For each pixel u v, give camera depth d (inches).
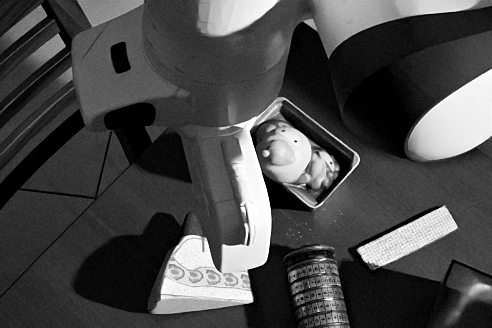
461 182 33.24
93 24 72.55
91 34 18.55
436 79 13.61
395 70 13.74
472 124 14.44
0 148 38.83
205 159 19.58
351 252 32.28
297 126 33.24
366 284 31.74
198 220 33.07
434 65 13.52
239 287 31.20
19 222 65.24
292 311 31.44
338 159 32.68
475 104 14.04
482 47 13.39
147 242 32.79
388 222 32.70
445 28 13.50
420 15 13.74
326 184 31.34
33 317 31.72
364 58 14.19
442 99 13.80
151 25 16.94
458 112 14.06
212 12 15.03
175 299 29.41
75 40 18.61
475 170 33.42
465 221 32.57
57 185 66.39
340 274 31.94
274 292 31.77
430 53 13.47
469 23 13.44
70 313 31.74
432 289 31.54
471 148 15.56
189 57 16.65
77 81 18.11
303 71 35.58
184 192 33.57
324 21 15.51
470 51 13.41
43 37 36.26
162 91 17.54
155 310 30.50
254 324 31.30
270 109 32.87
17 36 72.52
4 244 64.54
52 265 32.56
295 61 35.80
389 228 32.60
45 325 31.58
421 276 31.76
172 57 16.85
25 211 65.60
